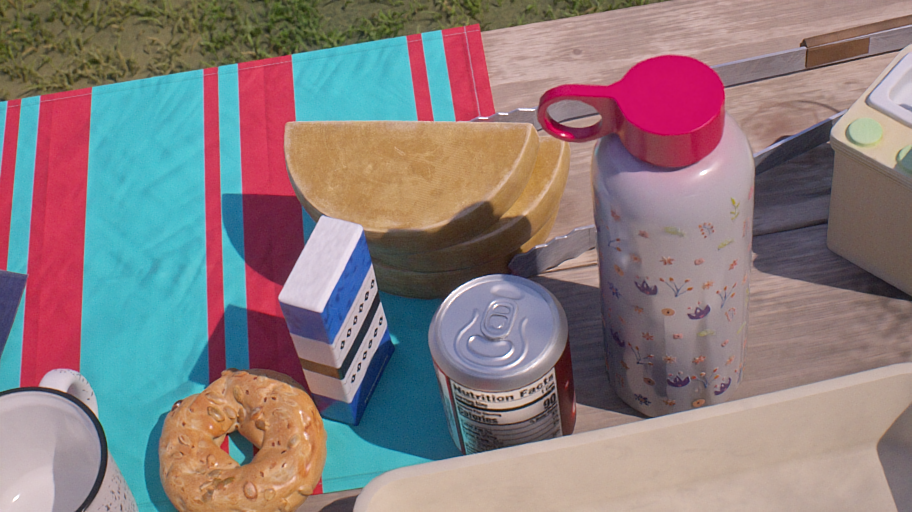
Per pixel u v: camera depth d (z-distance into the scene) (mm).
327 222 802
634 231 712
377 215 842
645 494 785
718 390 805
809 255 881
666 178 698
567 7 2257
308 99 1013
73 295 925
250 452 836
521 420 768
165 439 819
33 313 918
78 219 966
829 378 823
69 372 807
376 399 850
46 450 819
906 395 769
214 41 2302
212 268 927
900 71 839
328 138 877
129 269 934
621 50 1011
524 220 860
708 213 701
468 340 763
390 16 2284
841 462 784
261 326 894
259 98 1019
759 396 766
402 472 762
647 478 780
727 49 1000
